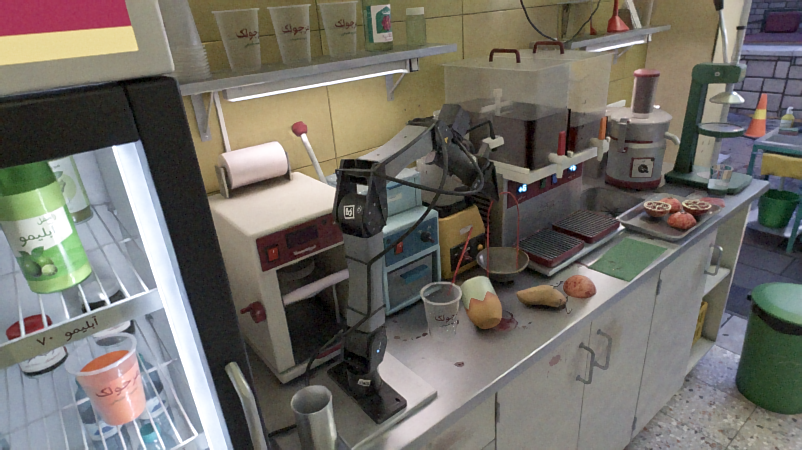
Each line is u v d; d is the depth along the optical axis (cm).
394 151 89.7
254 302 96.4
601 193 194.7
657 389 181.6
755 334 195.8
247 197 108.0
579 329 119.5
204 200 54.5
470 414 103.8
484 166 106.9
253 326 107.6
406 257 121.1
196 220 54.5
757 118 529.9
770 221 319.2
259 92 100.5
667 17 211.5
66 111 44.2
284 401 100.4
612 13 196.9
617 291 127.9
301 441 85.1
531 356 108.1
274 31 113.8
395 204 122.9
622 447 175.4
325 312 122.3
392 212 123.0
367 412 93.4
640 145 181.9
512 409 115.0
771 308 187.4
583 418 144.2
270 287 95.8
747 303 266.6
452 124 103.6
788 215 314.0
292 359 104.4
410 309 127.1
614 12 181.7
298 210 98.9
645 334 156.7
